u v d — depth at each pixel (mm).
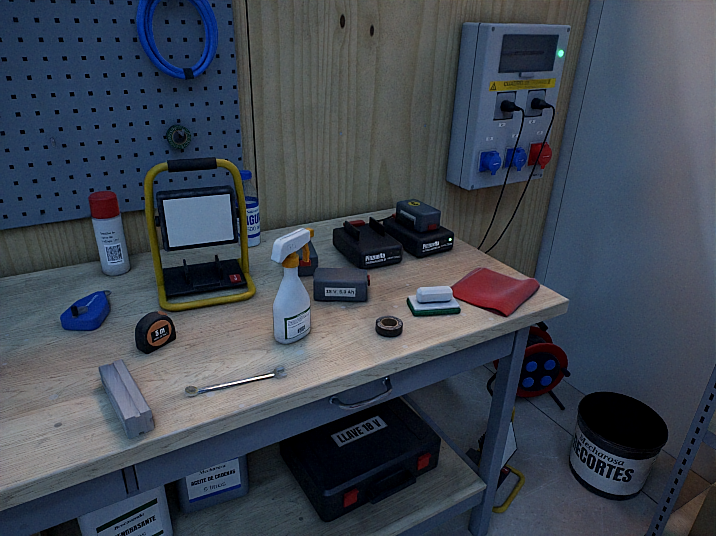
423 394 2264
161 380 944
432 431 1561
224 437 960
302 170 1587
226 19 1292
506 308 1182
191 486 1372
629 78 1837
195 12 1252
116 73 1220
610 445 1695
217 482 1403
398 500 1481
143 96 1268
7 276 1297
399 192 1807
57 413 862
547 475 1887
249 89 1410
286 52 1420
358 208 1747
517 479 1867
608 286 2078
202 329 1095
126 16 1185
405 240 1455
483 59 1610
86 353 1010
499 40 1600
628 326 2036
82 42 1164
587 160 2047
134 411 820
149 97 1276
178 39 1257
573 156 2099
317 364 999
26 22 1101
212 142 1395
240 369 979
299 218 1648
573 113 2060
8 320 1105
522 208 2162
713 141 1644
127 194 1340
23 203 1231
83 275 1293
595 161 2018
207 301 1169
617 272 2031
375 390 1117
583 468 1817
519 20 1770
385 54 1571
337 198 1690
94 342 1043
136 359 997
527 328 1315
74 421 847
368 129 1645
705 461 1874
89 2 1141
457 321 1152
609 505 1779
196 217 1146
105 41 1184
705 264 1739
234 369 978
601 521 1722
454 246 1517
